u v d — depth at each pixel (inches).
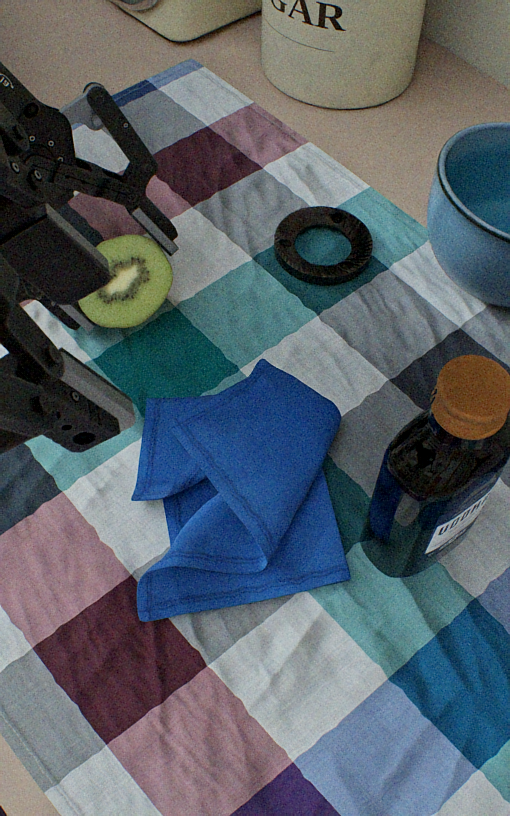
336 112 25.11
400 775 15.10
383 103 25.42
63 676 15.99
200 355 20.10
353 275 21.29
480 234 18.46
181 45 26.91
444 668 16.22
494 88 26.09
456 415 12.95
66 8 28.21
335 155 24.03
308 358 20.12
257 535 17.05
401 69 24.56
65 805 14.67
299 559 17.31
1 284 7.57
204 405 19.09
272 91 25.60
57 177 17.60
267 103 25.27
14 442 7.75
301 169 23.62
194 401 19.18
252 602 16.83
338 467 18.58
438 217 19.49
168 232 19.40
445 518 14.86
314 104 25.07
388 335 20.53
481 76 26.42
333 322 20.71
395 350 20.30
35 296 18.96
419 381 19.83
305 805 14.79
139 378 19.72
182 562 16.58
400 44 23.61
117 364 19.92
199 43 26.99
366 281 21.43
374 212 22.77
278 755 15.29
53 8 28.22
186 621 16.66
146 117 24.78
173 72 26.03
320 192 23.13
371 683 16.05
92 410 9.13
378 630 16.63
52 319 20.61
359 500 18.16
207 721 15.61
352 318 20.78
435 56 26.93
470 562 17.43
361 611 16.84
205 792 14.89
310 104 25.19
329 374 19.88
